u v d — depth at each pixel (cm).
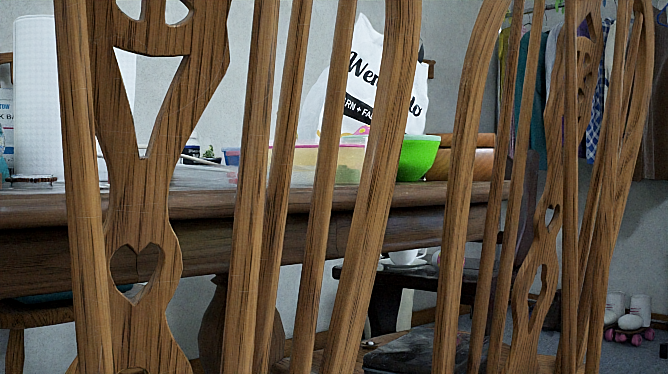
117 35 39.2
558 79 85.9
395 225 102.3
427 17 323.8
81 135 34.3
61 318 152.1
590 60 90.4
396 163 55.9
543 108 322.1
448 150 130.1
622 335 282.5
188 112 43.1
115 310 42.9
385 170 55.3
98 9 38.1
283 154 47.8
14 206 60.6
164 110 42.2
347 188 91.0
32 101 107.5
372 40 160.3
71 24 33.7
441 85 332.2
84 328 35.2
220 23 43.2
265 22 41.2
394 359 94.4
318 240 51.4
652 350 277.2
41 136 107.6
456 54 339.8
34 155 107.7
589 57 90.1
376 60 161.0
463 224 79.0
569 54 82.2
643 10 97.0
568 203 84.1
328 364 56.8
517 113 314.1
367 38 159.4
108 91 39.6
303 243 90.0
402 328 277.6
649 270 317.9
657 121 291.7
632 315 285.9
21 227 61.2
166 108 42.2
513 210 84.4
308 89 274.1
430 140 116.7
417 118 166.5
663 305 313.0
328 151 50.5
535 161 207.3
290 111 47.4
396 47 53.2
